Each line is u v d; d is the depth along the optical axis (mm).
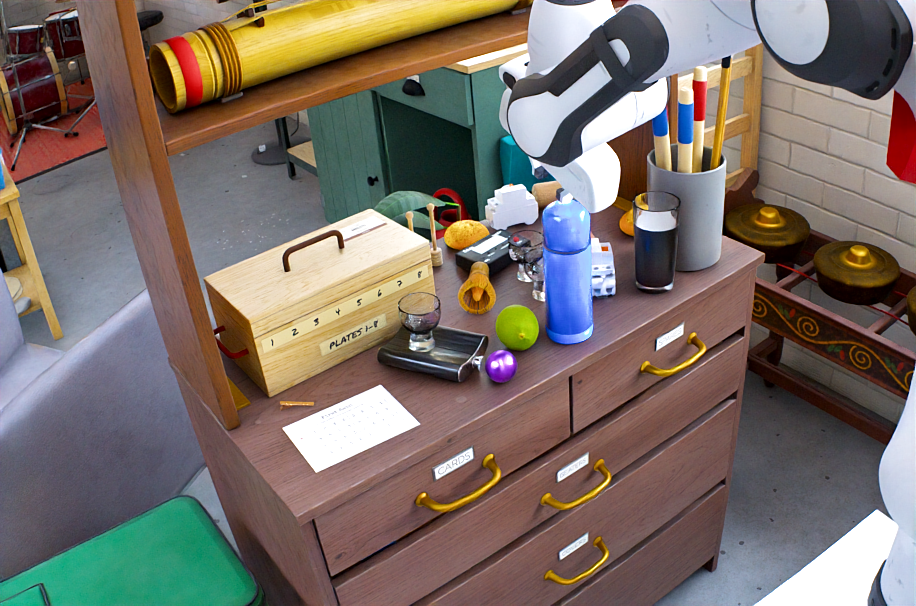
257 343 1124
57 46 5252
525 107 850
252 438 1100
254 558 1397
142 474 1607
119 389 1524
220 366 1067
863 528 923
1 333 1878
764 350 2230
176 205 946
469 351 1186
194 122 961
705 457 1565
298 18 1025
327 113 2929
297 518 979
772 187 2222
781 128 2119
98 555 1204
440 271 1425
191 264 987
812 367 2346
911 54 487
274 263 1226
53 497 1372
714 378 1467
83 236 3559
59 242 3535
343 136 2897
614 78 734
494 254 1404
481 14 1207
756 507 1976
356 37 1077
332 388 1180
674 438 1481
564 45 903
